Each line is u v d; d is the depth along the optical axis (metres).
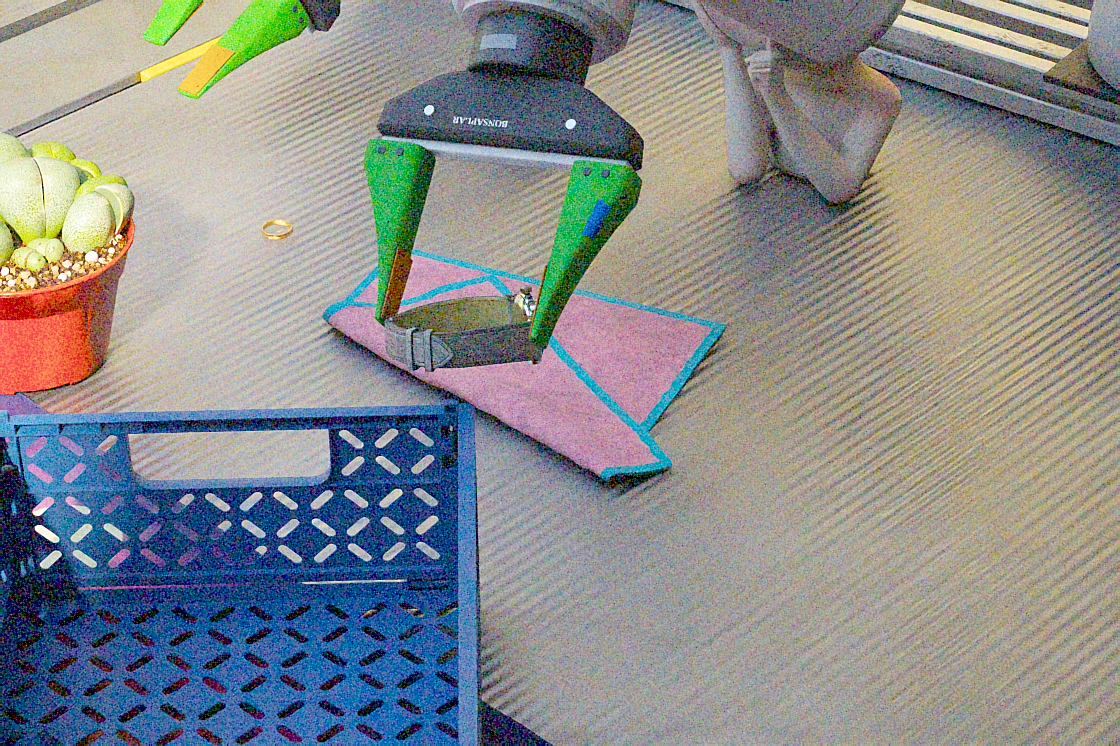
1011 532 1.572
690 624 1.508
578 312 1.754
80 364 1.687
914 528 1.576
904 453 1.635
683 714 1.448
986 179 1.892
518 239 1.834
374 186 1.458
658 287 1.785
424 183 1.465
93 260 1.660
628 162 1.425
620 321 1.745
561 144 1.426
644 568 1.548
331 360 1.720
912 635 1.499
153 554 1.557
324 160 1.921
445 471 1.465
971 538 1.568
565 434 1.629
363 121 1.965
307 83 2.012
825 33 1.560
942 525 1.578
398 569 1.501
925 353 1.720
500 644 1.496
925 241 1.828
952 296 1.773
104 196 1.670
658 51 2.047
